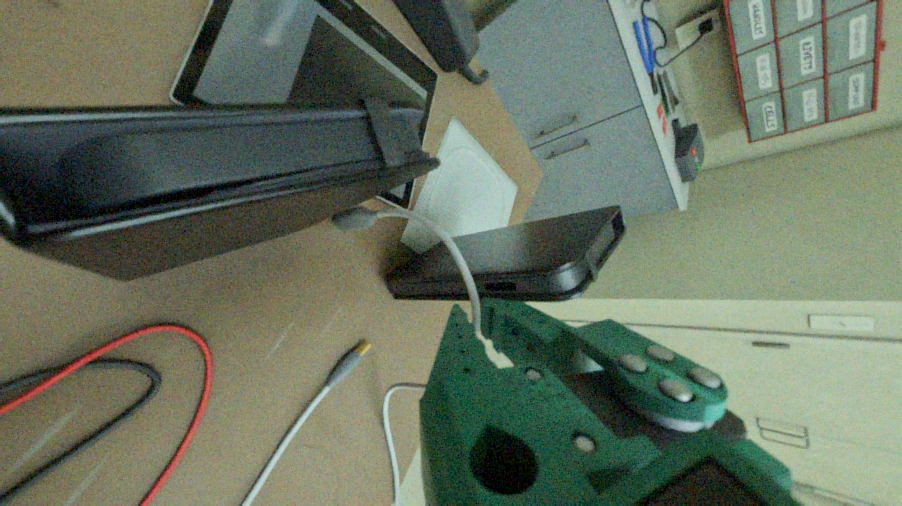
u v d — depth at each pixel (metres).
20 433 0.131
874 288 0.835
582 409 0.067
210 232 0.077
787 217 1.085
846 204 1.005
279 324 0.198
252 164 0.060
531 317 0.122
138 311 0.157
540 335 0.107
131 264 0.089
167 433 0.160
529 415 0.065
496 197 0.360
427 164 0.086
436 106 0.309
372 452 0.233
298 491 0.198
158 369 0.160
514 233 0.219
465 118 0.336
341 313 0.226
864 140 1.103
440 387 0.075
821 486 1.738
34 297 0.136
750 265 1.054
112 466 0.147
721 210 1.252
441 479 0.057
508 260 0.172
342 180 0.069
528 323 0.117
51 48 0.145
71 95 0.148
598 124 1.072
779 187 1.172
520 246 0.187
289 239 0.207
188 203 0.051
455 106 0.327
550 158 1.202
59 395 0.138
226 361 0.179
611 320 0.097
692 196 1.381
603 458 0.056
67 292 0.142
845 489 1.646
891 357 0.926
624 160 1.128
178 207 0.050
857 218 0.962
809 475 1.701
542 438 0.060
